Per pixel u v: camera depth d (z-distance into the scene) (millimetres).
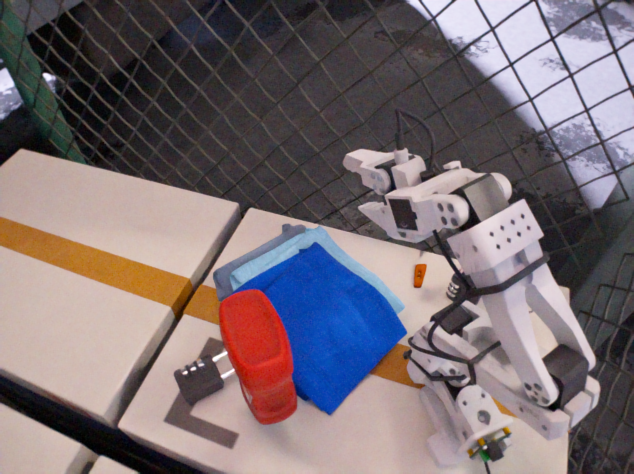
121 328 546
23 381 513
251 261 585
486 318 380
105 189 713
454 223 295
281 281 553
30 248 633
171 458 494
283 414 417
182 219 665
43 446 451
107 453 819
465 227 303
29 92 824
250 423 469
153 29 1502
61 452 447
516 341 285
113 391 492
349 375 487
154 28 1505
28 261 617
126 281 592
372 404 481
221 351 525
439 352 330
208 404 483
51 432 461
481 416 400
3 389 708
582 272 682
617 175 527
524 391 309
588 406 295
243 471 437
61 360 517
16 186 724
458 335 397
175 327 593
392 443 453
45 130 893
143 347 529
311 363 487
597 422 529
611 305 681
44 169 751
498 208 292
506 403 324
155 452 509
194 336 538
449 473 432
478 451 390
